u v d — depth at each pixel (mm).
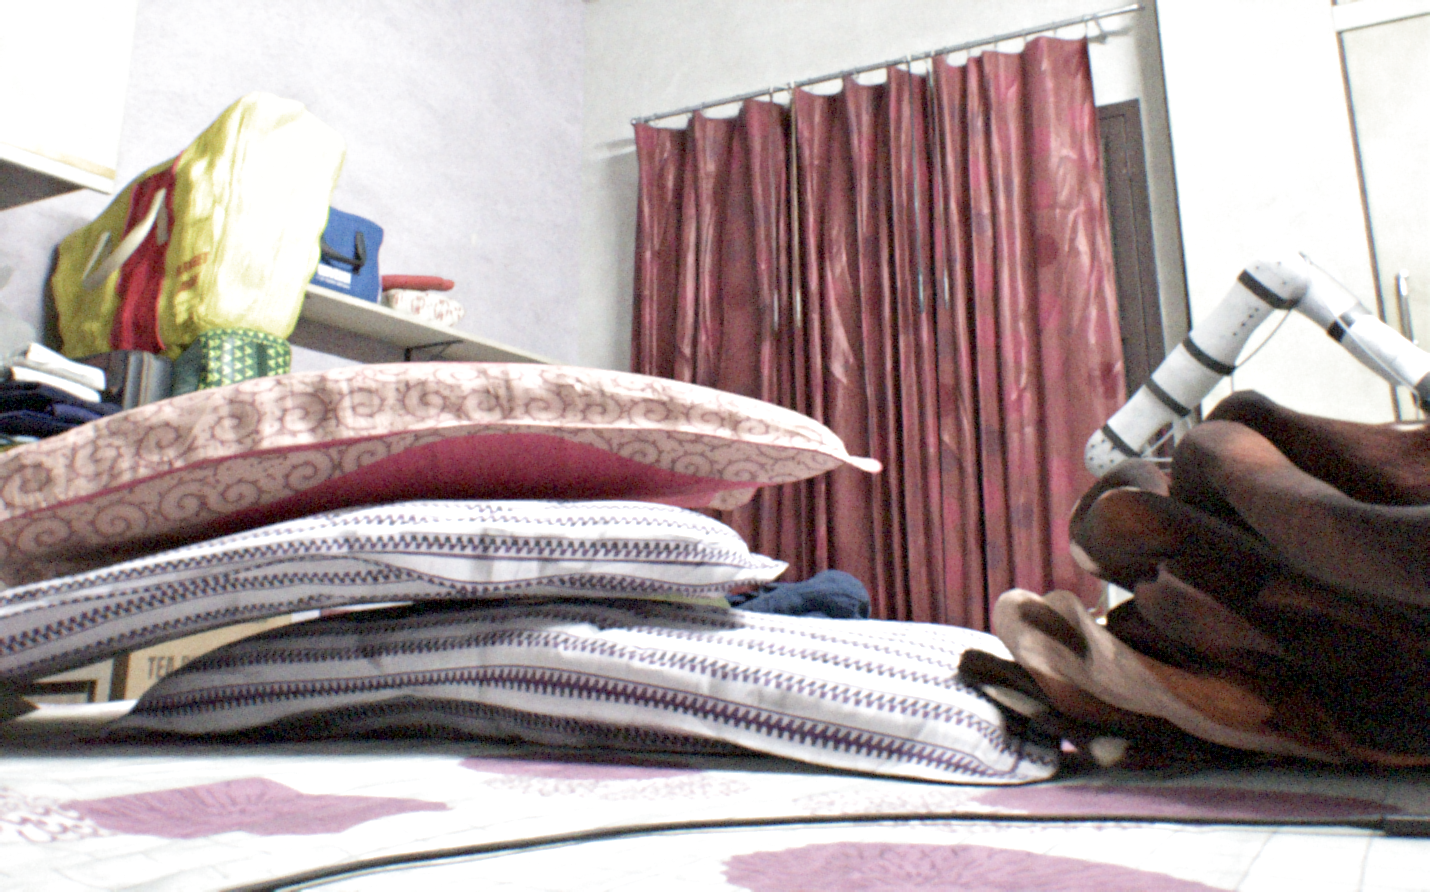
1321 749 629
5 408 2101
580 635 777
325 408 845
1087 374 3348
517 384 892
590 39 4715
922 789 612
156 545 916
